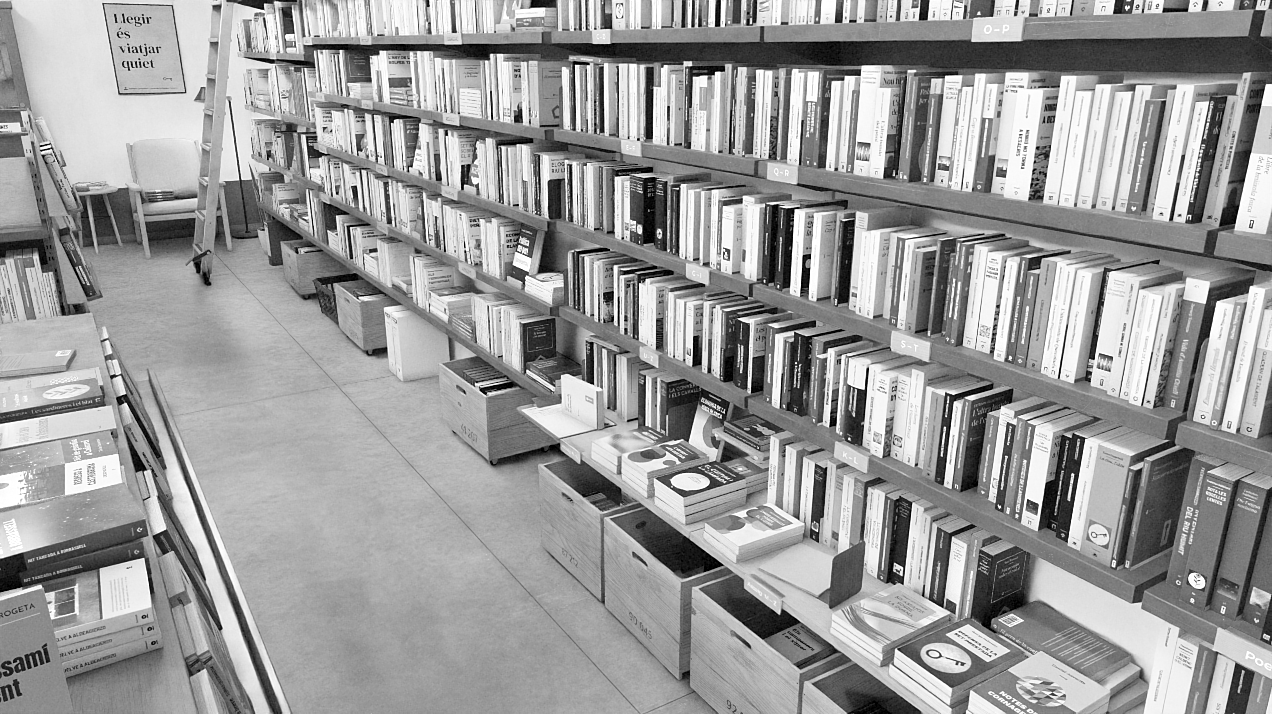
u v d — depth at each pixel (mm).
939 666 1763
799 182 2049
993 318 1724
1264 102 1282
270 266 7266
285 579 2997
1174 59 1561
